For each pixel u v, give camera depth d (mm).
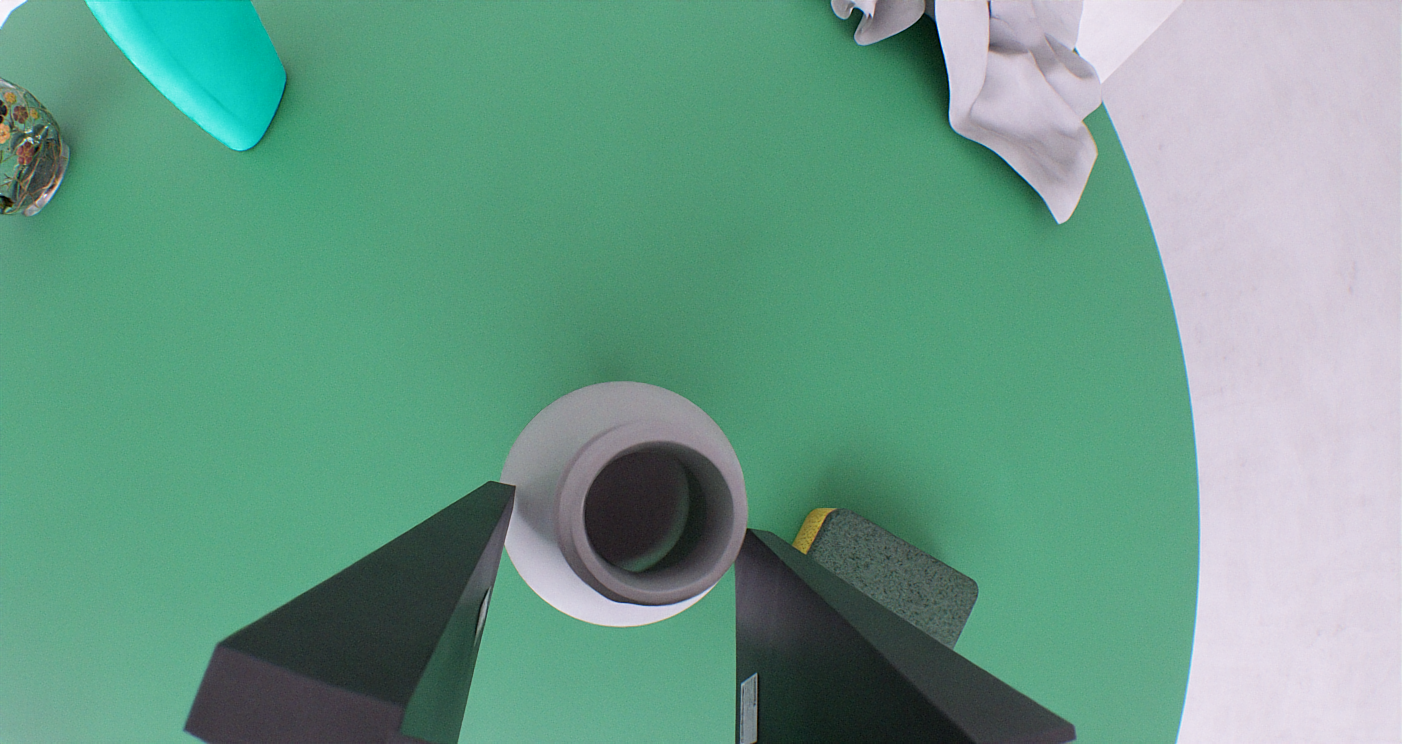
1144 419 271
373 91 316
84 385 269
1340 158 231
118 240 293
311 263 288
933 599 219
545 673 241
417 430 268
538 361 277
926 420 271
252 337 278
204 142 309
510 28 328
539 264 288
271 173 302
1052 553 253
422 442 266
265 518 255
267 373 273
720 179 302
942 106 321
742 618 124
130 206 299
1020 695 54
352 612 56
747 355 278
